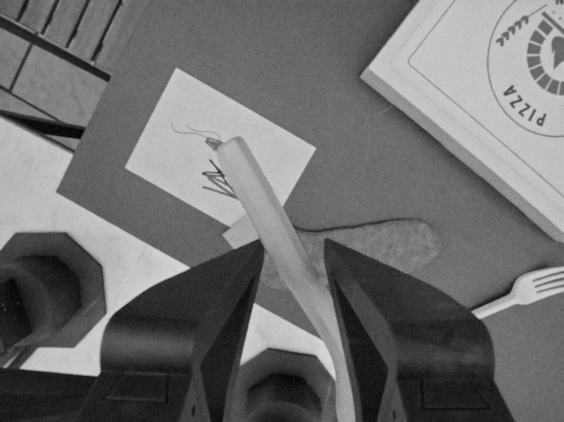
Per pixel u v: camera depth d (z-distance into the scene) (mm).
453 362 67
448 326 70
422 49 347
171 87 393
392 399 71
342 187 405
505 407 63
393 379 70
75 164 405
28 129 582
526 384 431
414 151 399
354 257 116
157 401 65
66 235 582
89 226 587
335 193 405
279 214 124
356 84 390
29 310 520
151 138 400
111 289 600
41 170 577
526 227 407
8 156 575
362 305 90
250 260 120
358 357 105
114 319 73
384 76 351
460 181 402
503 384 432
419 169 401
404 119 394
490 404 63
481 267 414
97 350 614
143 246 590
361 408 96
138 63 391
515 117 353
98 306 595
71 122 1098
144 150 402
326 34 384
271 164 402
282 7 382
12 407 119
